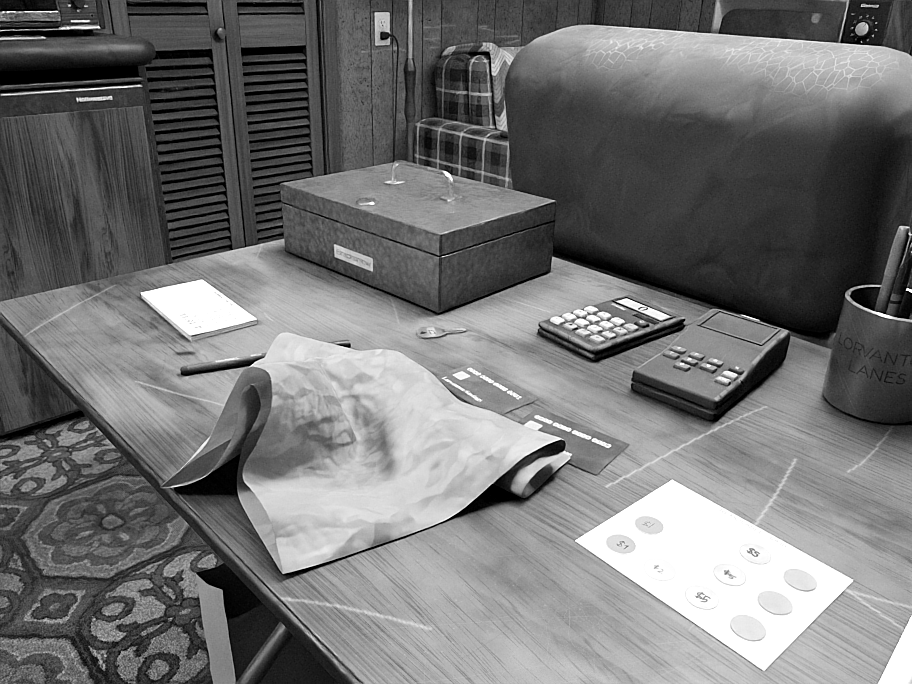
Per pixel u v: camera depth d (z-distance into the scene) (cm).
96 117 174.7
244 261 94.6
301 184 93.7
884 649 41.3
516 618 42.6
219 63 244.1
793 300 87.0
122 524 160.9
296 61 291.9
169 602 141.3
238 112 254.2
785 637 41.8
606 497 53.0
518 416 62.5
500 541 48.5
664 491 53.7
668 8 333.4
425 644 40.7
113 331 75.1
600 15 358.9
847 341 62.7
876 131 74.5
